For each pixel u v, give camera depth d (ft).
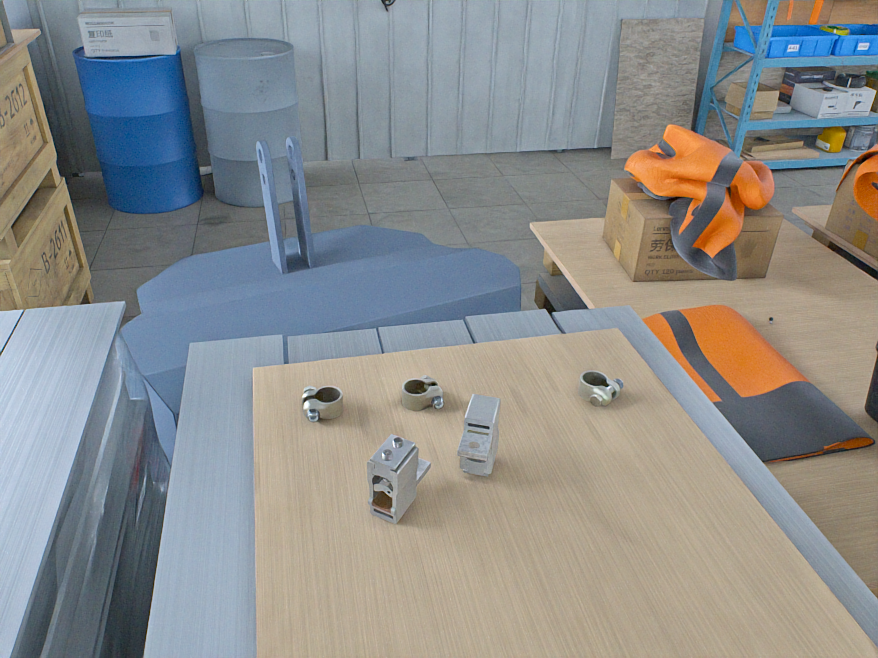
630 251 6.708
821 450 4.699
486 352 3.703
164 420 5.631
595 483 2.918
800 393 5.098
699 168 6.118
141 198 13.800
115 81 12.617
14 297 8.252
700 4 16.340
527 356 3.680
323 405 3.181
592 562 2.580
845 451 4.757
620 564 2.576
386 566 2.547
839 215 7.610
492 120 16.793
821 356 5.708
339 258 7.724
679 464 3.023
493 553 2.605
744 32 15.672
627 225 6.764
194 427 3.248
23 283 8.408
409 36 15.414
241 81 13.040
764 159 16.563
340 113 15.985
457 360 3.636
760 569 2.570
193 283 7.191
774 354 5.495
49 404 3.056
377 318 6.270
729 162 6.057
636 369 3.603
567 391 3.436
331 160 16.508
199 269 7.445
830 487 4.470
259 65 12.994
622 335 3.868
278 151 13.971
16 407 3.034
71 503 3.004
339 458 3.010
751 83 15.318
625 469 2.991
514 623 2.363
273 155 13.940
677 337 5.703
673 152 6.925
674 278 6.711
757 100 15.701
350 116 16.066
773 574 2.553
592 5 15.857
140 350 5.776
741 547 2.653
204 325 6.113
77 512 3.067
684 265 6.646
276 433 3.136
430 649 2.277
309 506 2.779
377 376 3.506
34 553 2.393
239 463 3.057
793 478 4.531
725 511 2.803
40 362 3.312
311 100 15.706
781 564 2.591
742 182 6.074
